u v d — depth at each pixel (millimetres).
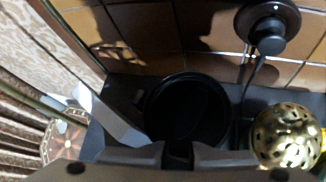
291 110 168
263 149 168
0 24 342
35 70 601
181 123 157
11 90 288
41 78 680
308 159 143
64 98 968
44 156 719
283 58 242
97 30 278
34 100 348
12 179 710
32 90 887
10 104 672
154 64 341
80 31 288
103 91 402
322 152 203
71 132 752
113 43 305
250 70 289
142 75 401
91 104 239
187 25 228
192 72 173
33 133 825
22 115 766
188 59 304
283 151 152
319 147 145
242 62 280
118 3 218
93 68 449
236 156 60
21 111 736
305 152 143
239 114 316
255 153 181
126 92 388
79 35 300
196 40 252
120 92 391
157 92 178
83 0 218
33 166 792
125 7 219
